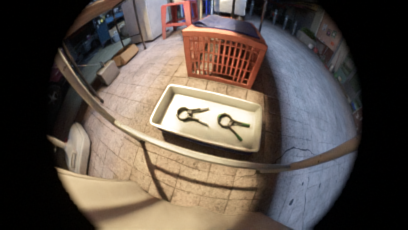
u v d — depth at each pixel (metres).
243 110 0.423
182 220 0.143
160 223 0.104
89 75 0.781
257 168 0.180
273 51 0.850
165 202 0.241
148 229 0.067
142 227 0.065
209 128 0.386
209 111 0.419
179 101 0.441
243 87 0.547
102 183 0.113
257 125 0.363
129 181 0.249
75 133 0.257
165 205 0.217
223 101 0.422
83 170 0.211
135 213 0.099
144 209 0.137
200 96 0.436
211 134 0.376
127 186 0.201
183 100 0.443
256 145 0.320
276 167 0.175
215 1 1.218
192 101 0.441
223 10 1.397
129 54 0.688
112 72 0.571
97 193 0.068
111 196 0.100
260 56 0.358
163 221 0.117
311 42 1.986
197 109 0.404
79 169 0.179
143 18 0.610
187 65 0.514
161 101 0.391
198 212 0.202
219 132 0.379
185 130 0.382
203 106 0.430
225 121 0.400
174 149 0.201
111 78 0.584
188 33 0.351
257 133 0.343
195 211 0.207
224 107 0.428
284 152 0.376
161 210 0.172
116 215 0.055
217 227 0.130
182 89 0.427
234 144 0.357
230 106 0.430
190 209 0.222
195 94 0.433
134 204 0.136
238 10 1.300
